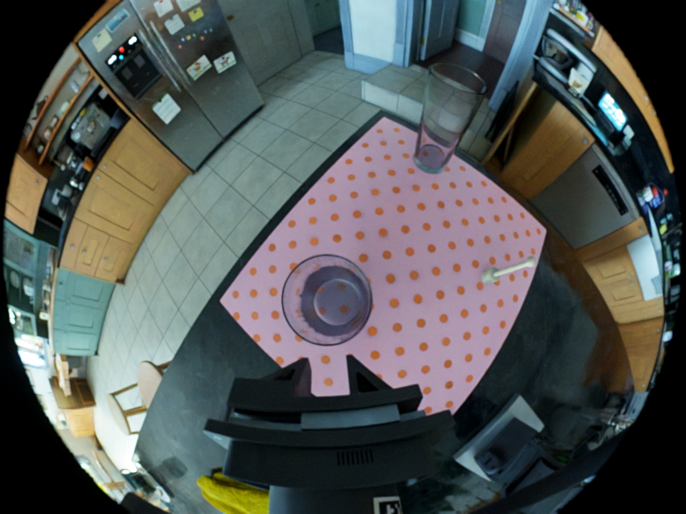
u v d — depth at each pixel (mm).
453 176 322
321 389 252
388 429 58
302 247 312
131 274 1391
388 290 283
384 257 296
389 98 1424
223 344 282
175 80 793
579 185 641
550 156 720
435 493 164
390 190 324
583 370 178
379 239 304
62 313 604
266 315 288
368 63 1623
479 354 241
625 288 498
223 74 1100
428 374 244
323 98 1676
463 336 253
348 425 64
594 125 357
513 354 232
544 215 1082
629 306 453
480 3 896
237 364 271
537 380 207
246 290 302
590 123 360
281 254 312
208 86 1079
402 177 329
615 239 516
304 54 2027
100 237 947
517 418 175
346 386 251
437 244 293
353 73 1783
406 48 1246
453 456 189
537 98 794
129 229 1230
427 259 289
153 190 1300
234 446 50
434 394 234
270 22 1301
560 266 255
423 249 294
